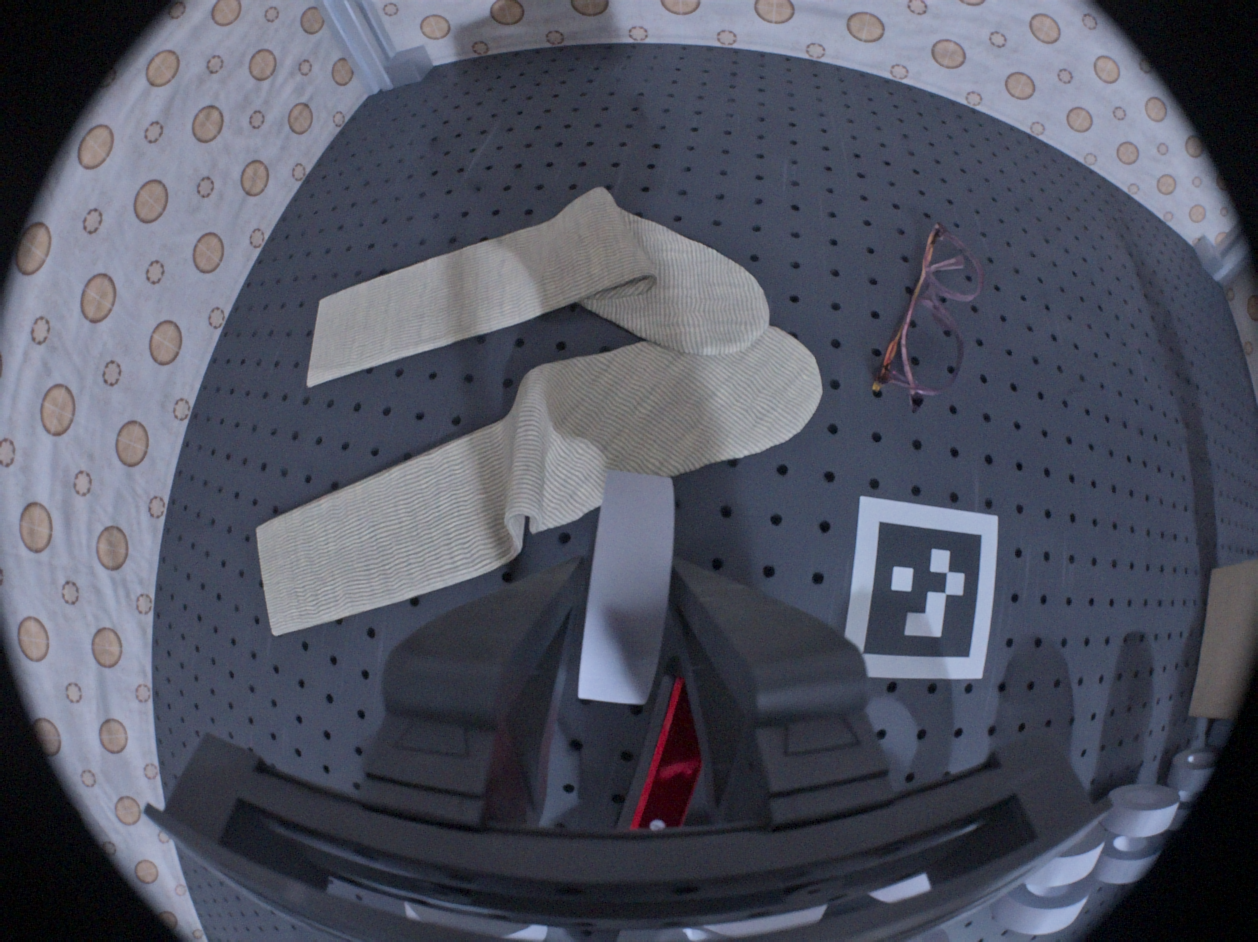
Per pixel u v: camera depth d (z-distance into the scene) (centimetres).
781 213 27.8
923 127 29.9
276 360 29.2
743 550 22.9
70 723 12.4
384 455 26.1
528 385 23.4
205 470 27.8
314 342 28.6
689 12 30.9
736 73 32.8
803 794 5.4
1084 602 19.6
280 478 26.6
